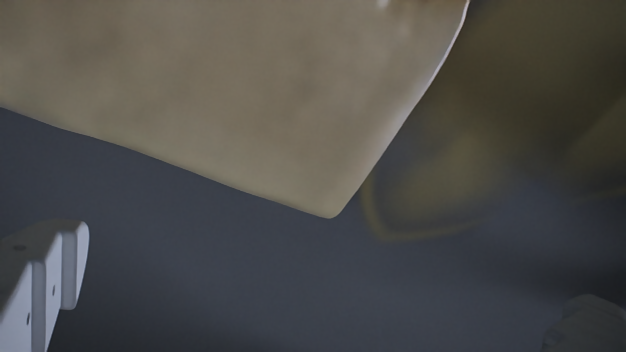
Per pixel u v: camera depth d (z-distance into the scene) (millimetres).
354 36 192
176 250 241
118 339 252
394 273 257
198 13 184
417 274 259
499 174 246
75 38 182
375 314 263
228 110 196
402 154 238
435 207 248
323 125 201
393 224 249
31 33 180
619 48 233
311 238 247
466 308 268
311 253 249
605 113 242
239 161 203
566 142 245
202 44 187
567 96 237
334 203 213
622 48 233
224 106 195
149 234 237
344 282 256
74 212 230
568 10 225
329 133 202
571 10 225
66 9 179
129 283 244
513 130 239
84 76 187
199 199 235
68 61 185
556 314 275
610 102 240
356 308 261
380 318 265
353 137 204
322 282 255
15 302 132
